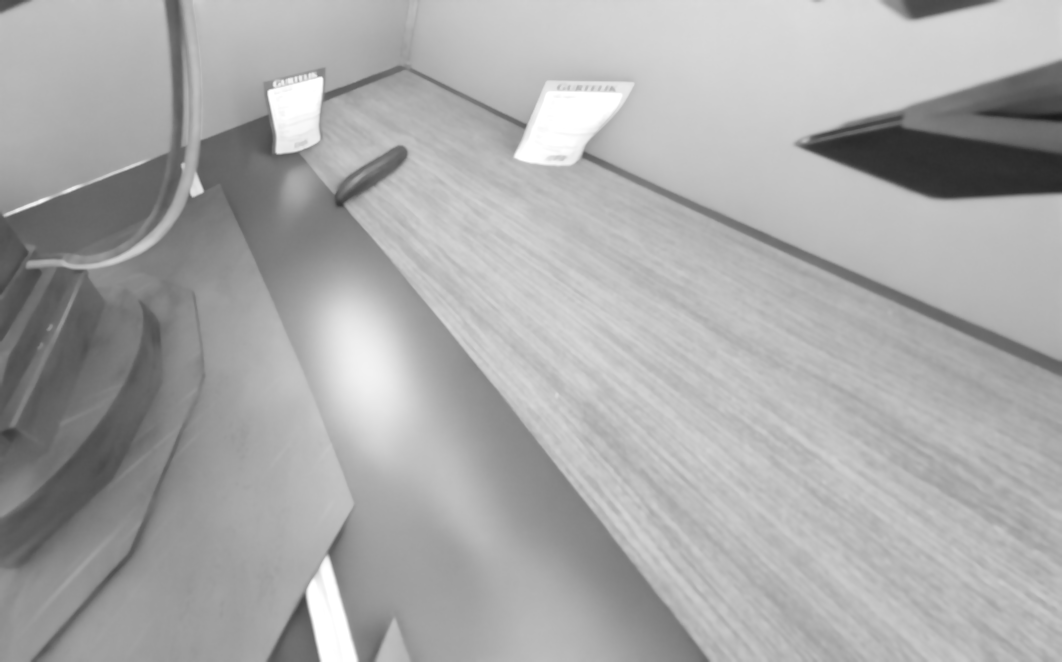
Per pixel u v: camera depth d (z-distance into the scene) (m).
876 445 0.348
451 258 0.453
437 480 0.296
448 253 0.459
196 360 0.334
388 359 0.358
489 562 0.272
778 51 0.451
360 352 0.363
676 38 0.507
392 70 0.968
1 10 0.132
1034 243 0.406
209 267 0.422
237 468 0.284
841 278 0.466
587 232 0.492
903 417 0.366
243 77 0.682
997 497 0.338
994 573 0.310
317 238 0.482
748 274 0.456
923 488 0.334
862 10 0.411
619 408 0.339
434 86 0.877
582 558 0.278
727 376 0.369
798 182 0.475
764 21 0.451
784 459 0.330
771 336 0.402
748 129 0.486
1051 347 0.424
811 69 0.440
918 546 0.311
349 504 0.270
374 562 0.268
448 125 0.721
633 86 0.560
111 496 0.273
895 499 0.326
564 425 0.325
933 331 0.428
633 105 0.567
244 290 0.396
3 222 0.209
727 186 0.519
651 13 0.519
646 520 0.293
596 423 0.329
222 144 0.675
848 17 0.417
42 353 0.243
